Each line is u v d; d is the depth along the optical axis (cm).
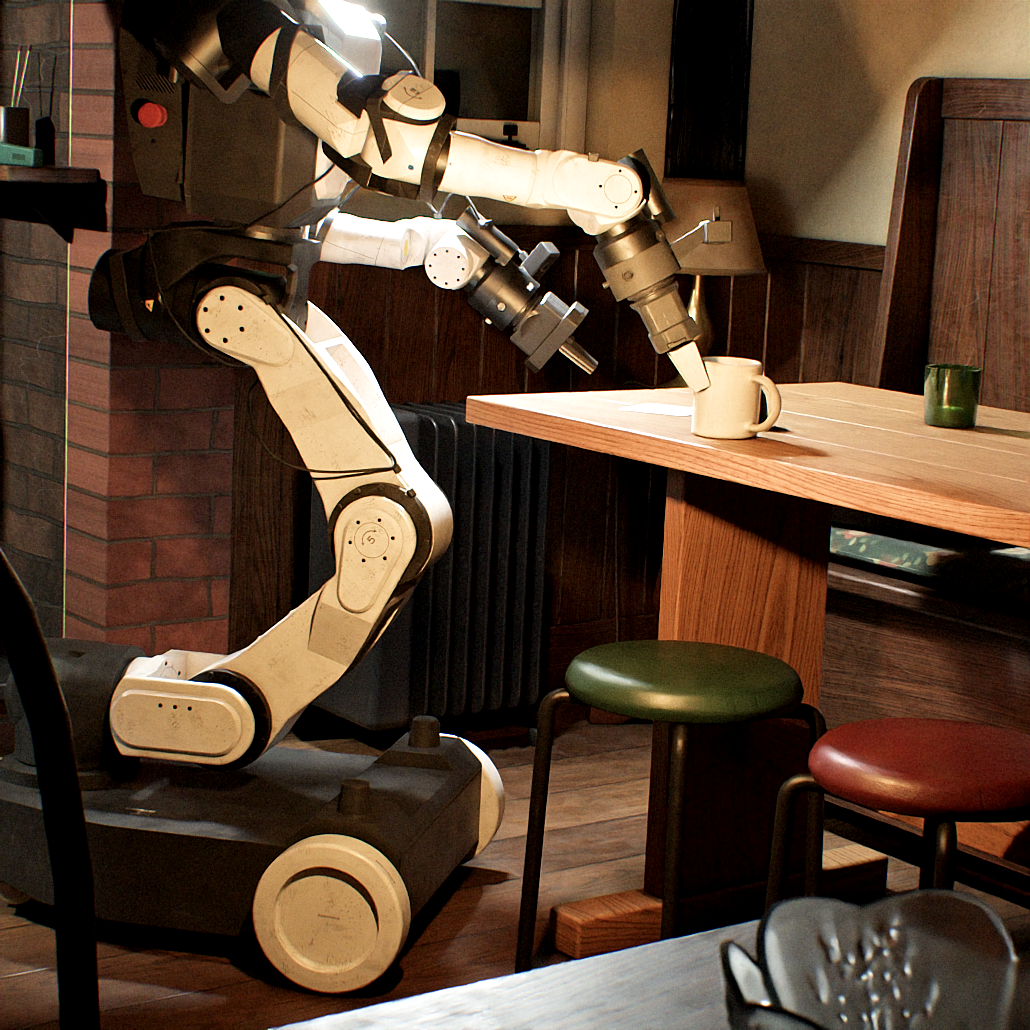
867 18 420.5
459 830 327.9
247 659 314.8
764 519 319.5
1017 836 282.7
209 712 312.1
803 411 313.7
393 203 416.4
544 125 444.6
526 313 334.5
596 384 451.3
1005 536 237.2
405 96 271.5
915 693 353.0
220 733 312.3
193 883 302.5
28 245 409.2
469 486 398.2
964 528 241.7
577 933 309.9
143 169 302.9
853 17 423.3
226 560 406.1
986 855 343.4
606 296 449.2
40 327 407.4
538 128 443.9
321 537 402.8
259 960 305.7
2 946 306.4
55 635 410.6
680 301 278.4
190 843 301.7
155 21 298.7
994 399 396.0
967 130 397.0
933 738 254.9
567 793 389.2
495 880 342.6
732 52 448.4
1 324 420.6
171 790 321.0
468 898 334.1
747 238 422.8
